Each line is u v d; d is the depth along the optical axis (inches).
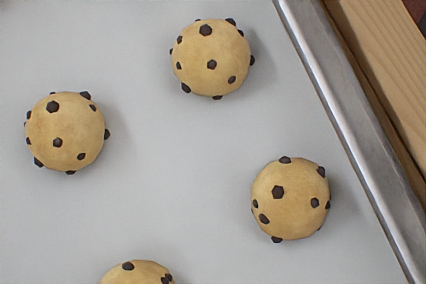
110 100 18.78
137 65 18.95
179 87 18.80
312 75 18.89
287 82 18.73
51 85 18.90
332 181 18.18
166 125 18.61
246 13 19.15
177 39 17.92
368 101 17.74
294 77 18.75
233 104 18.66
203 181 18.29
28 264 17.97
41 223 18.17
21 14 19.32
